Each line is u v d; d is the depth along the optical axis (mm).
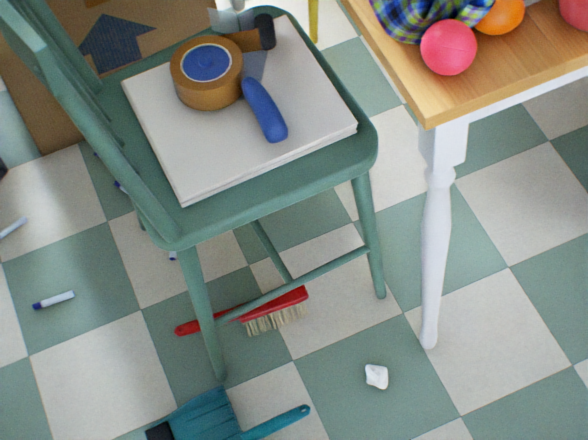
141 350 1811
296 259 1893
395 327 1796
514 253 1862
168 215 1359
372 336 1789
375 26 1190
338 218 1938
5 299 1895
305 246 1908
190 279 1501
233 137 1468
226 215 1417
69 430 1735
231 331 1818
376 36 1181
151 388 1767
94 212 1993
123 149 1500
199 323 1615
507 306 1801
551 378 1717
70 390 1777
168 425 1719
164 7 1906
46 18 1418
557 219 1896
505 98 1141
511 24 1140
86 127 1123
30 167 2071
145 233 1954
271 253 1697
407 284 1843
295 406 1726
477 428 1677
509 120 2039
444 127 1200
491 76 1132
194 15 1957
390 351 1770
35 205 2015
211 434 1706
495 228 1896
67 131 2056
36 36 1007
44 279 1913
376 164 2003
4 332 1855
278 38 1573
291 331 1808
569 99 2057
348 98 1521
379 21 1176
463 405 1702
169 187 1453
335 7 2260
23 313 1875
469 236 1891
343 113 1476
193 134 1477
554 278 1825
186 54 1494
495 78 1130
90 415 1747
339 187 1979
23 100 1935
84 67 1519
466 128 1222
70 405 1761
